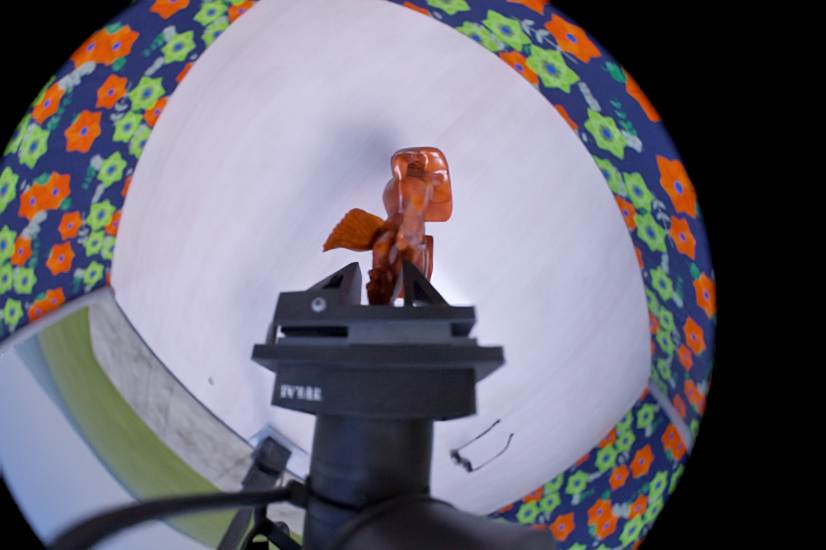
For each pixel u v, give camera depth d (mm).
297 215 413
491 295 387
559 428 448
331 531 64
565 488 439
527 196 303
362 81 288
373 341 90
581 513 282
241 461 2462
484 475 565
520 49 117
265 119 348
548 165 263
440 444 542
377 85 287
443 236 373
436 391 77
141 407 2854
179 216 464
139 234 513
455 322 84
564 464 493
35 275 233
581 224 279
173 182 433
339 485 72
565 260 319
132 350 2255
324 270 441
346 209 392
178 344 620
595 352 352
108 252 541
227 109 345
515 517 540
